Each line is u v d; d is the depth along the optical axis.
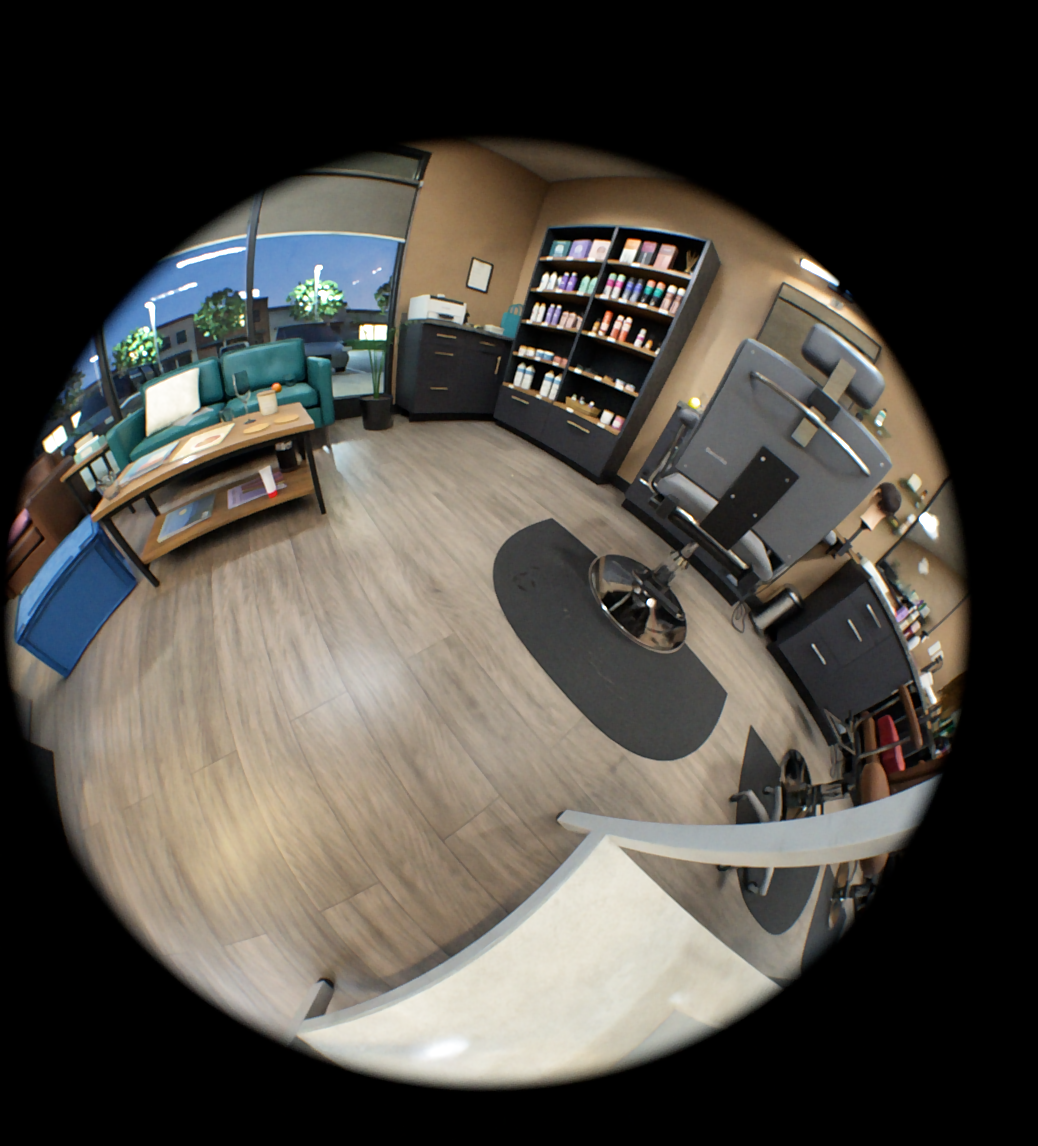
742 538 0.561
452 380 1.723
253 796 0.393
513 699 0.705
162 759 0.328
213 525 0.668
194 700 0.456
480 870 0.430
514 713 0.681
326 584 0.786
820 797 0.456
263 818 0.373
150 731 0.346
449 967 0.182
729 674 0.961
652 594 0.714
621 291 0.929
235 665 0.554
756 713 0.856
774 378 0.227
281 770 0.453
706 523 0.574
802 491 0.320
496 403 2.086
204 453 0.468
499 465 1.619
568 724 0.691
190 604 0.598
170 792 0.294
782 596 1.079
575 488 1.675
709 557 1.297
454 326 1.299
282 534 0.872
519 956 0.196
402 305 1.198
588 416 1.572
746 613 1.340
